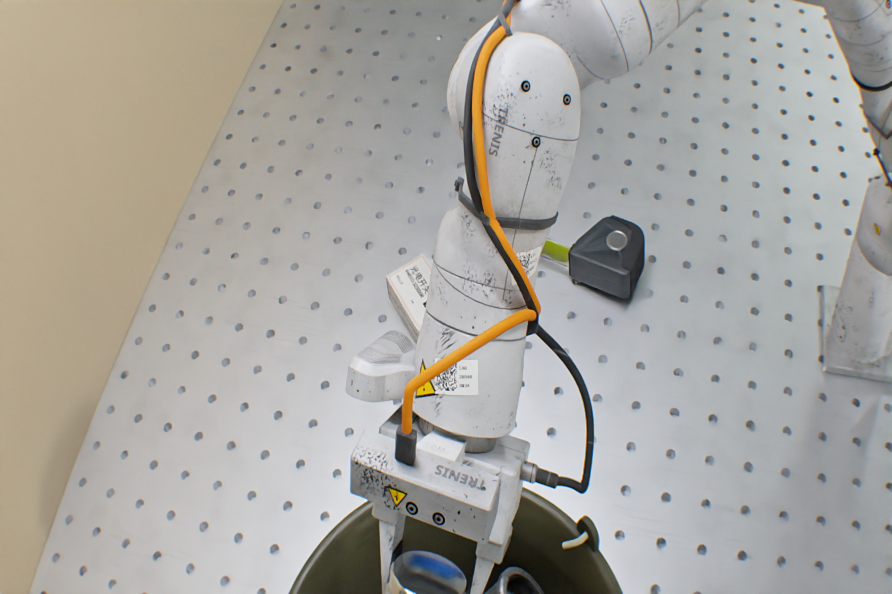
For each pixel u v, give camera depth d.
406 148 1.390
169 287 1.284
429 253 1.270
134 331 1.244
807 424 1.059
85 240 1.115
